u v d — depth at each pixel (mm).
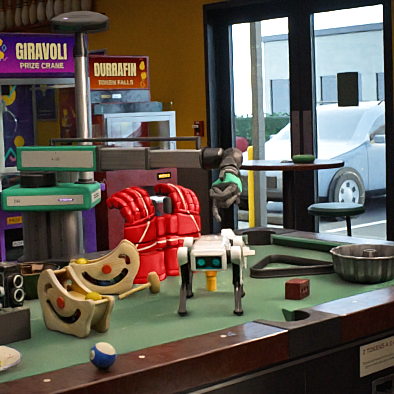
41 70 6442
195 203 3145
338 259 2817
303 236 3576
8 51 6266
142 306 2604
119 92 7282
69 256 3302
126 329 2336
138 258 2769
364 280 2770
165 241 3022
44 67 6456
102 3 8534
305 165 4386
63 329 2308
